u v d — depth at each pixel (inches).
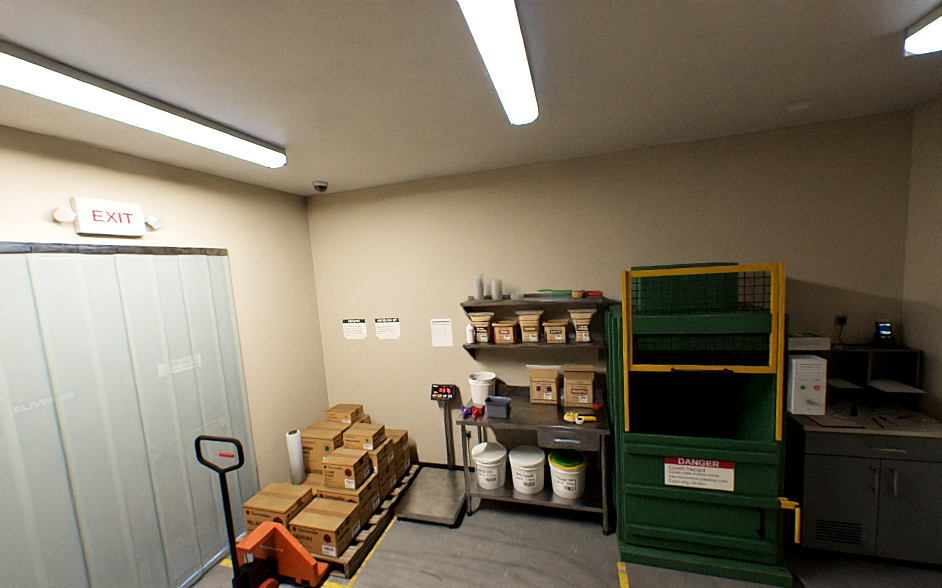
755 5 49.05
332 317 150.79
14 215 69.87
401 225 137.10
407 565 100.51
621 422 96.10
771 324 82.98
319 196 145.58
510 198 124.53
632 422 117.91
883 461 86.94
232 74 57.14
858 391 103.11
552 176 119.84
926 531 86.22
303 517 103.55
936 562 86.40
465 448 116.22
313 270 150.44
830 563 92.33
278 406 130.19
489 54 49.52
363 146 93.62
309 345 146.58
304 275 145.26
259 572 89.89
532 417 112.41
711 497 89.90
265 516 104.12
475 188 127.51
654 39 55.30
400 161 108.63
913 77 74.54
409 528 114.84
